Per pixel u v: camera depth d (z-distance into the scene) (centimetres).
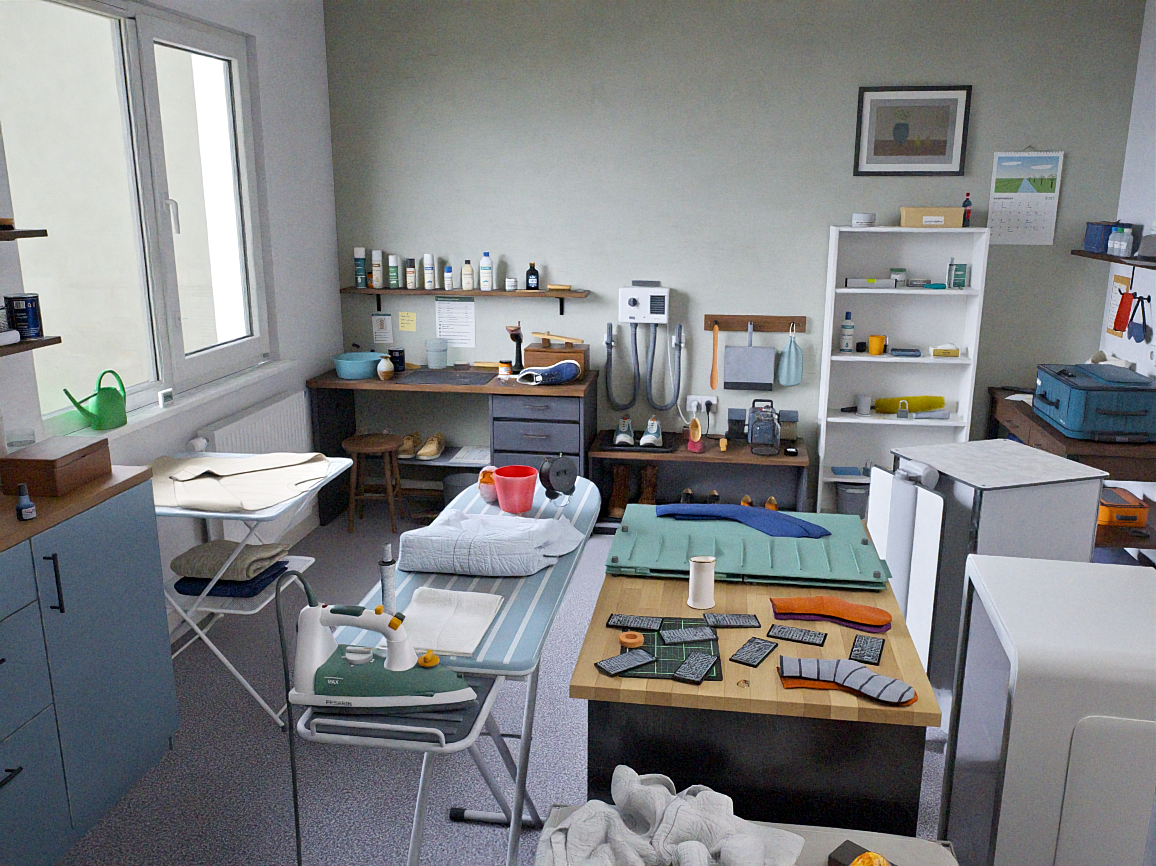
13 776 220.6
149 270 352.6
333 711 149.7
